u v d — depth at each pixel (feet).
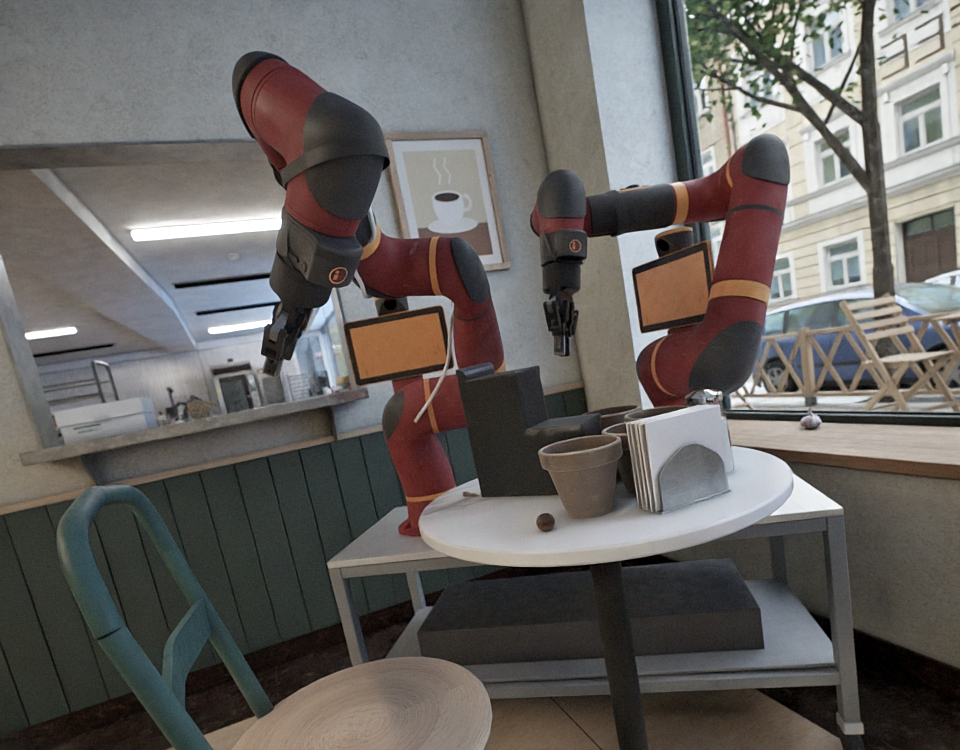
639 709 3.170
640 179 6.478
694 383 3.458
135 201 14.069
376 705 2.791
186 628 2.471
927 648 4.198
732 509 2.196
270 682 6.209
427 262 3.085
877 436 4.703
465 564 4.003
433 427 4.227
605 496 2.398
